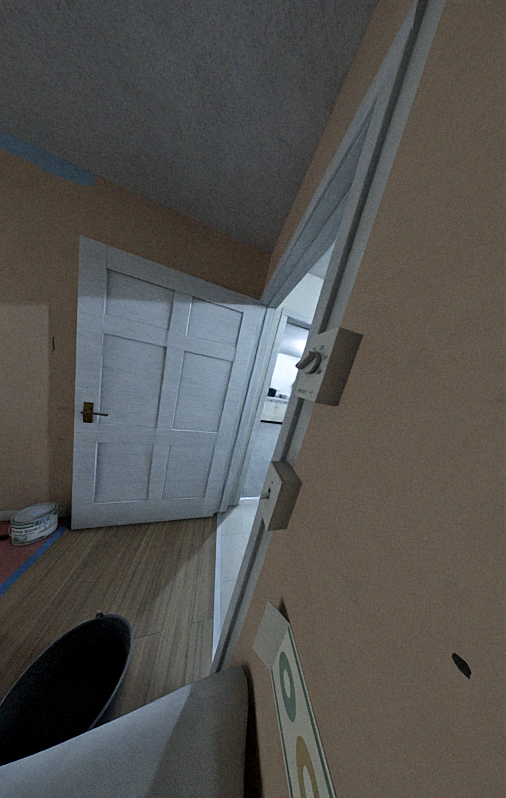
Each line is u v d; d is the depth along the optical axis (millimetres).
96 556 1011
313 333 318
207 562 1093
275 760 218
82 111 615
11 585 831
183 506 1325
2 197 773
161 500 1256
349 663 154
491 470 99
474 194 133
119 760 225
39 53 506
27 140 743
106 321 893
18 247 825
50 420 1040
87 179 830
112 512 1172
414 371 150
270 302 1088
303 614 221
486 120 135
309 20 388
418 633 115
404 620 124
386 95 246
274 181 714
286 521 295
